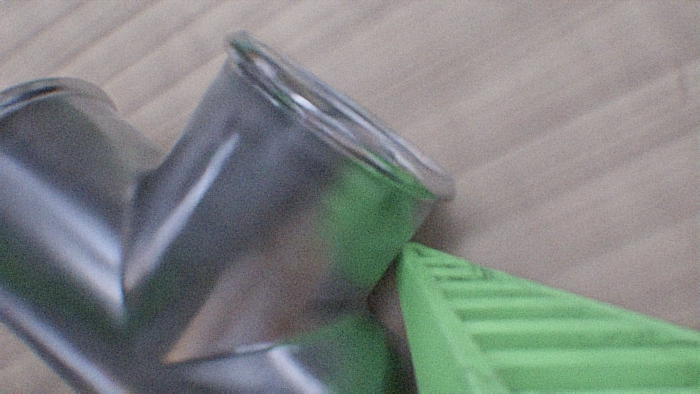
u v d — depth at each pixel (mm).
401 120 122
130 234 90
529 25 115
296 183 79
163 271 84
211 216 81
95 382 88
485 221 119
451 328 59
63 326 88
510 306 68
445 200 89
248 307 83
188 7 132
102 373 87
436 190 84
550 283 117
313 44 125
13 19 143
